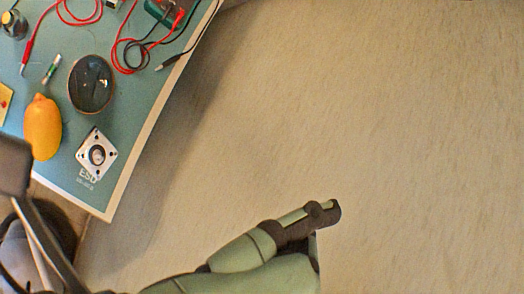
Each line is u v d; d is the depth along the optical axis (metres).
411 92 0.292
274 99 0.492
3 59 0.312
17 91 0.341
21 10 0.314
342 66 0.400
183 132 0.722
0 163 0.062
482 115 0.206
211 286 0.114
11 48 0.318
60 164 0.414
